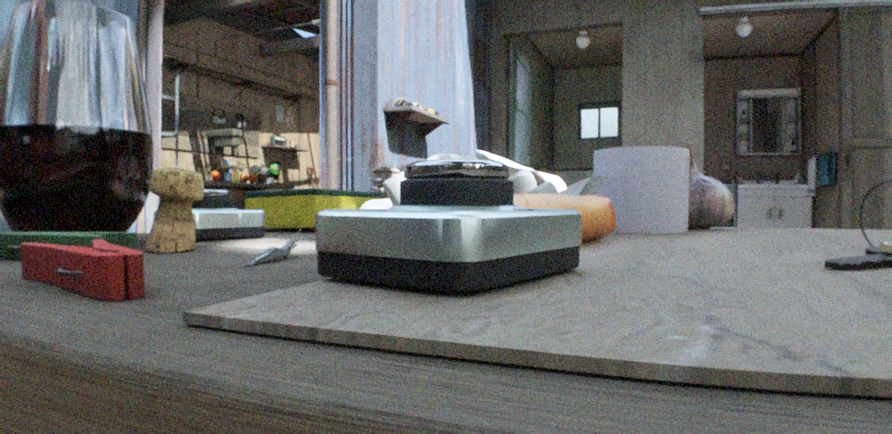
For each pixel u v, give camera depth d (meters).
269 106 6.620
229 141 5.556
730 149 5.861
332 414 0.060
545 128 6.185
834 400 0.058
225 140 5.577
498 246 0.117
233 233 0.321
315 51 7.497
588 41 5.068
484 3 4.018
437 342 0.077
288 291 0.119
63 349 0.080
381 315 0.094
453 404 0.060
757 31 4.897
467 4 3.689
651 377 0.066
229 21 5.949
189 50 5.420
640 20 3.735
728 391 0.063
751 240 0.284
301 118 7.221
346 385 0.066
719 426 0.053
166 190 0.232
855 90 3.212
